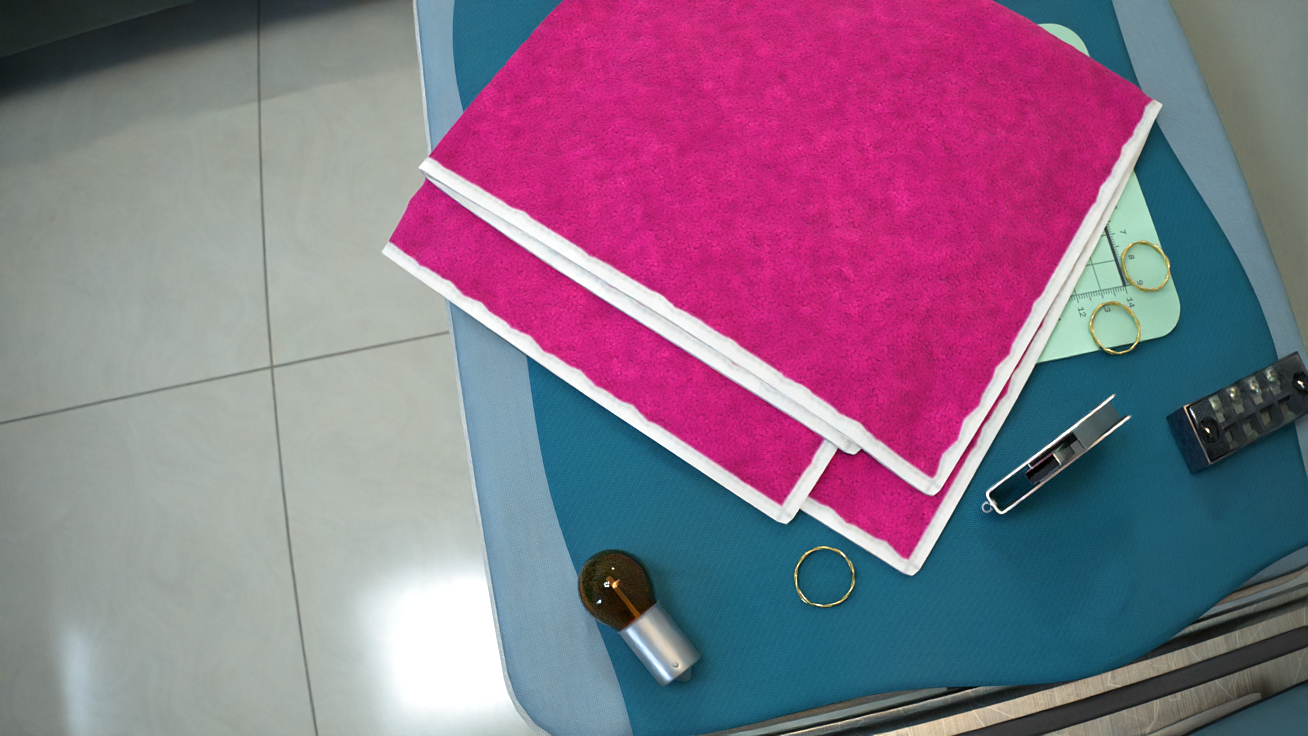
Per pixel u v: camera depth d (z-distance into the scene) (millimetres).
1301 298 422
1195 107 395
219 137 1295
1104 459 352
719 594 337
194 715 1086
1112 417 337
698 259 357
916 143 372
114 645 1105
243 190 1273
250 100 1312
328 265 1245
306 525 1154
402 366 1210
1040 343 358
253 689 1097
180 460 1171
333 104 1310
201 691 1094
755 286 355
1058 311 362
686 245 358
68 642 1103
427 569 1143
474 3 400
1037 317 358
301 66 1327
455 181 367
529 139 372
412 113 1307
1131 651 331
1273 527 345
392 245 373
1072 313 364
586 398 355
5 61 1334
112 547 1138
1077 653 332
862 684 329
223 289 1234
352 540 1150
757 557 341
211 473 1168
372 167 1284
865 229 361
